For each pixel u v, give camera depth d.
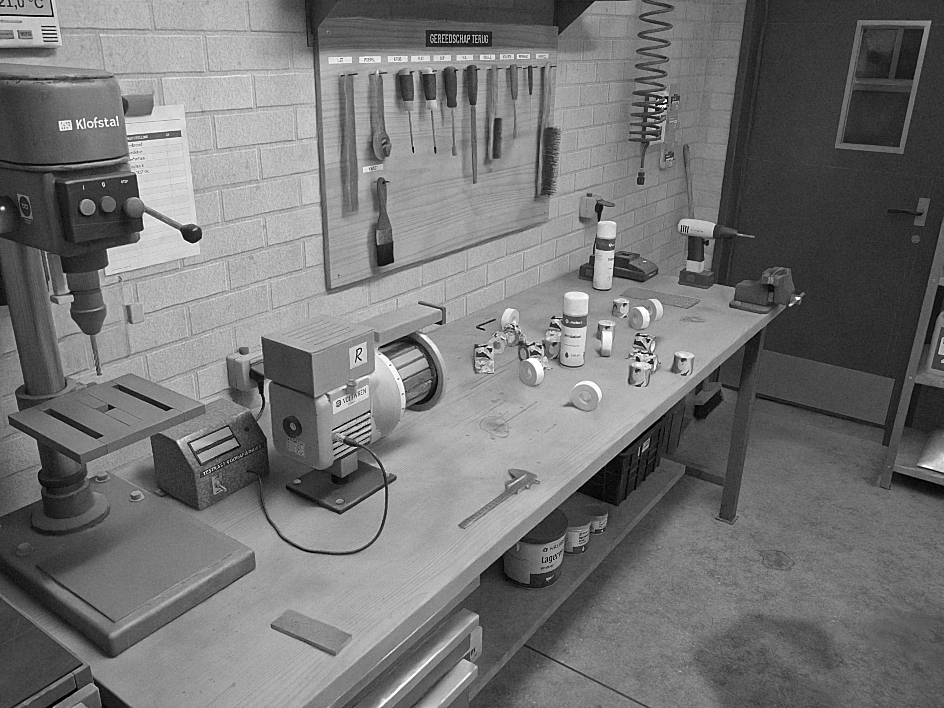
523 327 2.442
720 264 3.891
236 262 1.737
